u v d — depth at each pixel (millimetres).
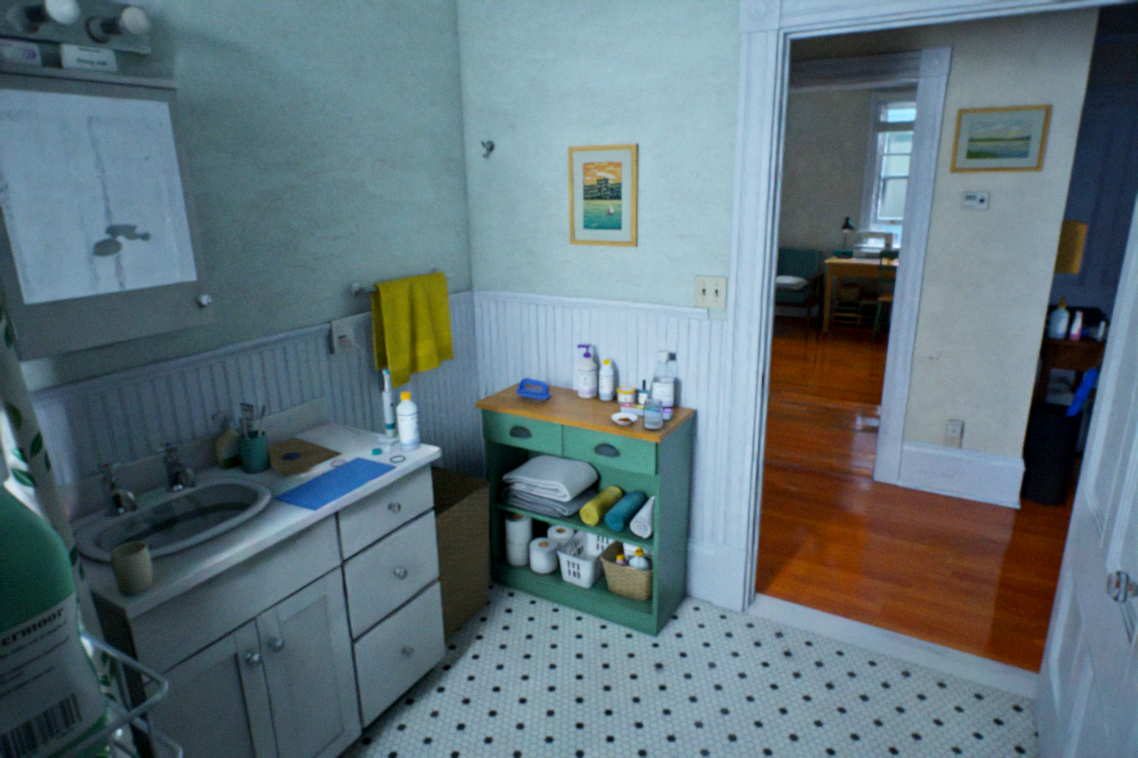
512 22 2542
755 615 2620
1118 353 1742
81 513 1691
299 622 1744
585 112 2483
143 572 1373
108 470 1641
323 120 2185
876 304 7398
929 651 2401
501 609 2680
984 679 2266
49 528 334
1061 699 1840
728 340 2397
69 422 1660
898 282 3442
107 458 1745
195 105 1830
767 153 2179
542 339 2819
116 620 1388
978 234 3237
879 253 6456
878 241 7506
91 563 1485
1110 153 4807
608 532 2526
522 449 2916
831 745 2021
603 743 2041
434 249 2707
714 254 2369
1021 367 3281
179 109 1796
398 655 2080
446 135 2685
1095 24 2847
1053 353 3472
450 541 2425
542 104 2562
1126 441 1505
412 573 2089
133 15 1536
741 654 2409
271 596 1651
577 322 2714
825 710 2152
